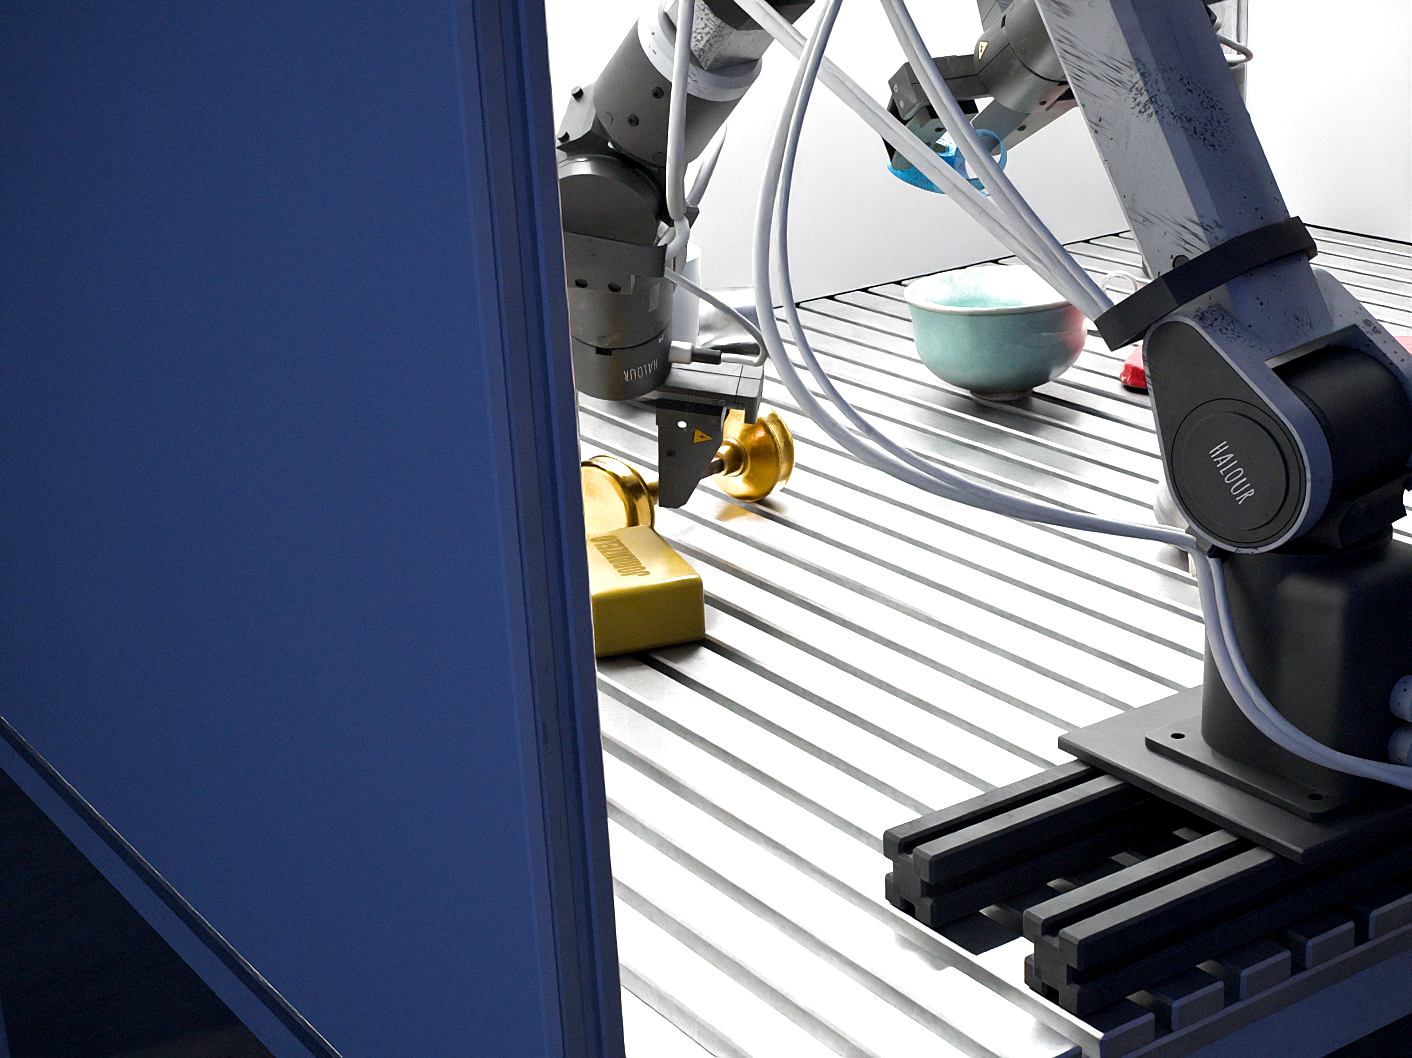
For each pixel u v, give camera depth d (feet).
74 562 3.013
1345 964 2.743
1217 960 2.674
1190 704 3.059
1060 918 2.588
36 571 3.180
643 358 3.752
